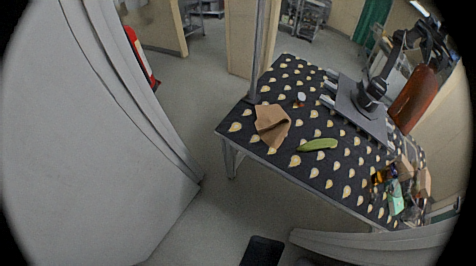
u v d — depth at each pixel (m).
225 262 0.846
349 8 2.224
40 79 0.082
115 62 0.245
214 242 0.933
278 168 0.480
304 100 0.579
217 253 0.886
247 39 1.307
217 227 0.995
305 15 2.085
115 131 0.304
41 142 0.115
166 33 1.812
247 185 1.160
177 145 0.656
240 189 1.146
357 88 0.633
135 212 0.504
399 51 0.290
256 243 0.915
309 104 0.617
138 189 0.476
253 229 0.981
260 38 0.379
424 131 0.559
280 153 0.506
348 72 1.984
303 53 2.176
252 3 0.953
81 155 0.225
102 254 0.339
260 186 1.152
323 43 2.512
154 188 0.574
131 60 0.291
